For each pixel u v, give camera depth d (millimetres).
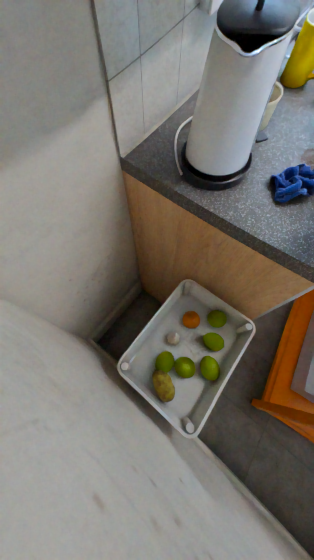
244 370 1221
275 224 491
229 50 358
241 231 491
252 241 493
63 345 569
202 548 259
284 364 1097
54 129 415
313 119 623
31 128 387
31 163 414
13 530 119
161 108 600
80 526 148
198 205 516
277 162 566
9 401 196
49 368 337
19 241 484
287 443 1103
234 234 511
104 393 454
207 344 686
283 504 1026
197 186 532
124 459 268
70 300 789
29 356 321
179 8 501
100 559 143
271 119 628
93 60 414
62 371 370
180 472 414
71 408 272
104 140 513
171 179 545
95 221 644
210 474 650
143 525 200
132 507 206
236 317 713
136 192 642
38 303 656
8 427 169
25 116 373
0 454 146
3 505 124
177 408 657
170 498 287
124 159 570
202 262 692
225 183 512
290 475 1061
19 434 171
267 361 1243
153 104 568
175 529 239
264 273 547
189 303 788
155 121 606
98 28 392
